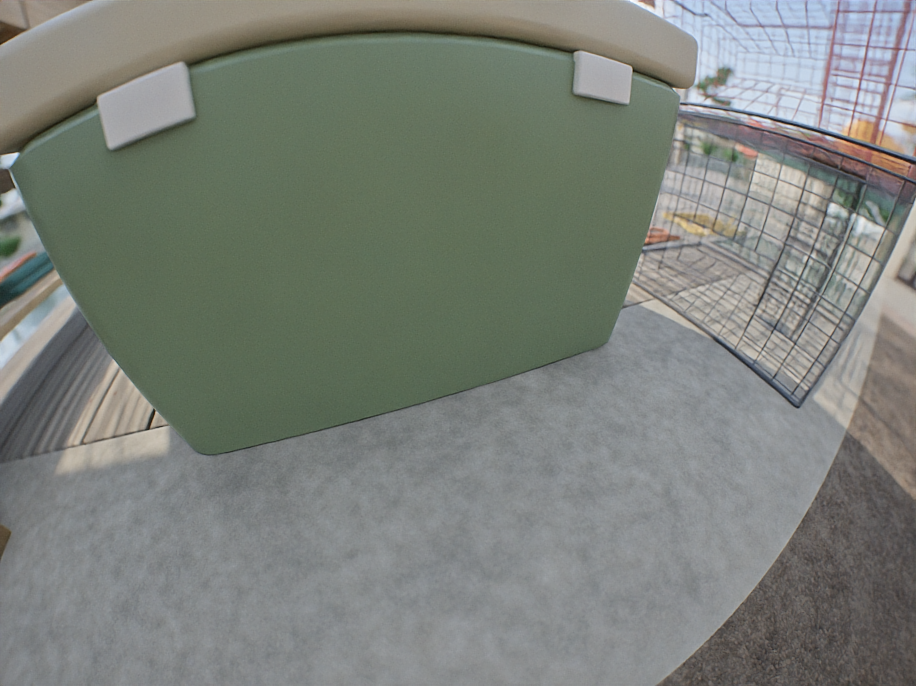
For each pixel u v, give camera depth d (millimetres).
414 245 232
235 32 105
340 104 155
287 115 148
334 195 189
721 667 112
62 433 274
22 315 253
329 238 205
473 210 231
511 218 246
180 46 96
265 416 278
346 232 207
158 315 182
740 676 101
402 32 148
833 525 162
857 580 109
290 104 144
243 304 207
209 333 208
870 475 181
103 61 76
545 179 234
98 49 70
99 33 65
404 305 262
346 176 184
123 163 118
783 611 125
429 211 220
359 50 138
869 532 135
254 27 108
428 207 217
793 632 108
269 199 174
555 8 147
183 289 181
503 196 232
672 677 120
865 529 140
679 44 179
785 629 113
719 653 122
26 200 90
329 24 124
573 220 268
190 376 221
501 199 233
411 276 248
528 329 336
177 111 114
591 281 327
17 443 237
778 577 150
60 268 126
